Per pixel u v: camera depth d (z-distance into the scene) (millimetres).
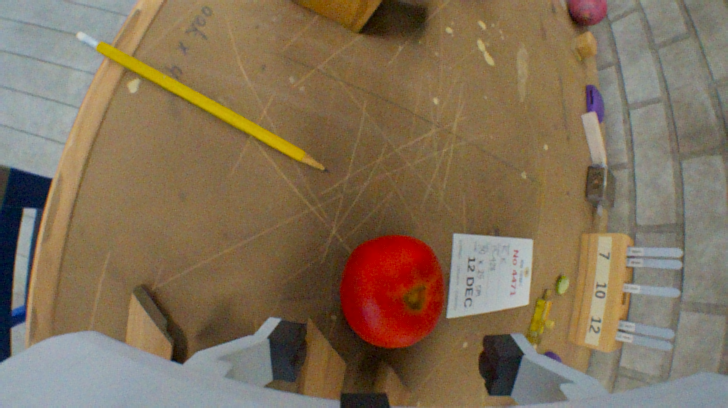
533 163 278
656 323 269
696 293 231
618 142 383
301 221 169
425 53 222
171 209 138
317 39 181
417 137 210
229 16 156
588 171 342
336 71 186
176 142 141
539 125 292
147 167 133
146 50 133
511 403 245
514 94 275
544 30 336
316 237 172
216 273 146
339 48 188
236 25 158
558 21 369
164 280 133
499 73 267
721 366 174
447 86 230
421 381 197
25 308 395
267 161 163
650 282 294
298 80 174
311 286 168
